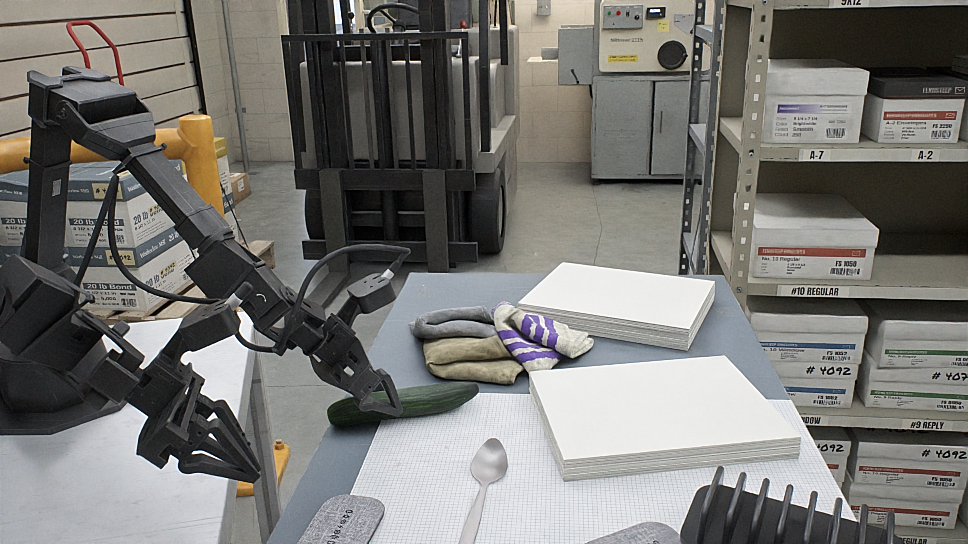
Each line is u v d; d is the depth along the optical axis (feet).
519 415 3.374
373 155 12.331
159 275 10.963
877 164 6.524
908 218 6.642
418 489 2.895
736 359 3.823
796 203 6.236
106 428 3.228
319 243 12.818
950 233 6.640
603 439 3.001
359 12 17.444
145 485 2.846
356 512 2.728
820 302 6.057
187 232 2.892
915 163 6.483
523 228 15.426
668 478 2.920
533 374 3.515
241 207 17.475
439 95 11.761
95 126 2.784
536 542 2.604
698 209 16.381
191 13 18.905
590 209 16.592
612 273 4.644
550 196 17.689
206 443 2.511
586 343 3.930
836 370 5.940
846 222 5.719
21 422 3.233
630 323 4.005
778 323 5.856
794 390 6.050
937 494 6.182
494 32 15.657
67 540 2.569
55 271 3.288
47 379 3.261
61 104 2.774
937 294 5.532
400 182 12.287
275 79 21.258
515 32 15.993
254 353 4.225
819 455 3.035
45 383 3.261
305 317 3.054
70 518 2.677
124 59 16.468
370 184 12.361
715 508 2.551
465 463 3.045
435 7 11.395
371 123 12.612
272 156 22.021
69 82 2.893
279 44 20.919
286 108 21.496
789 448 2.993
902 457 6.105
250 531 6.981
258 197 18.284
